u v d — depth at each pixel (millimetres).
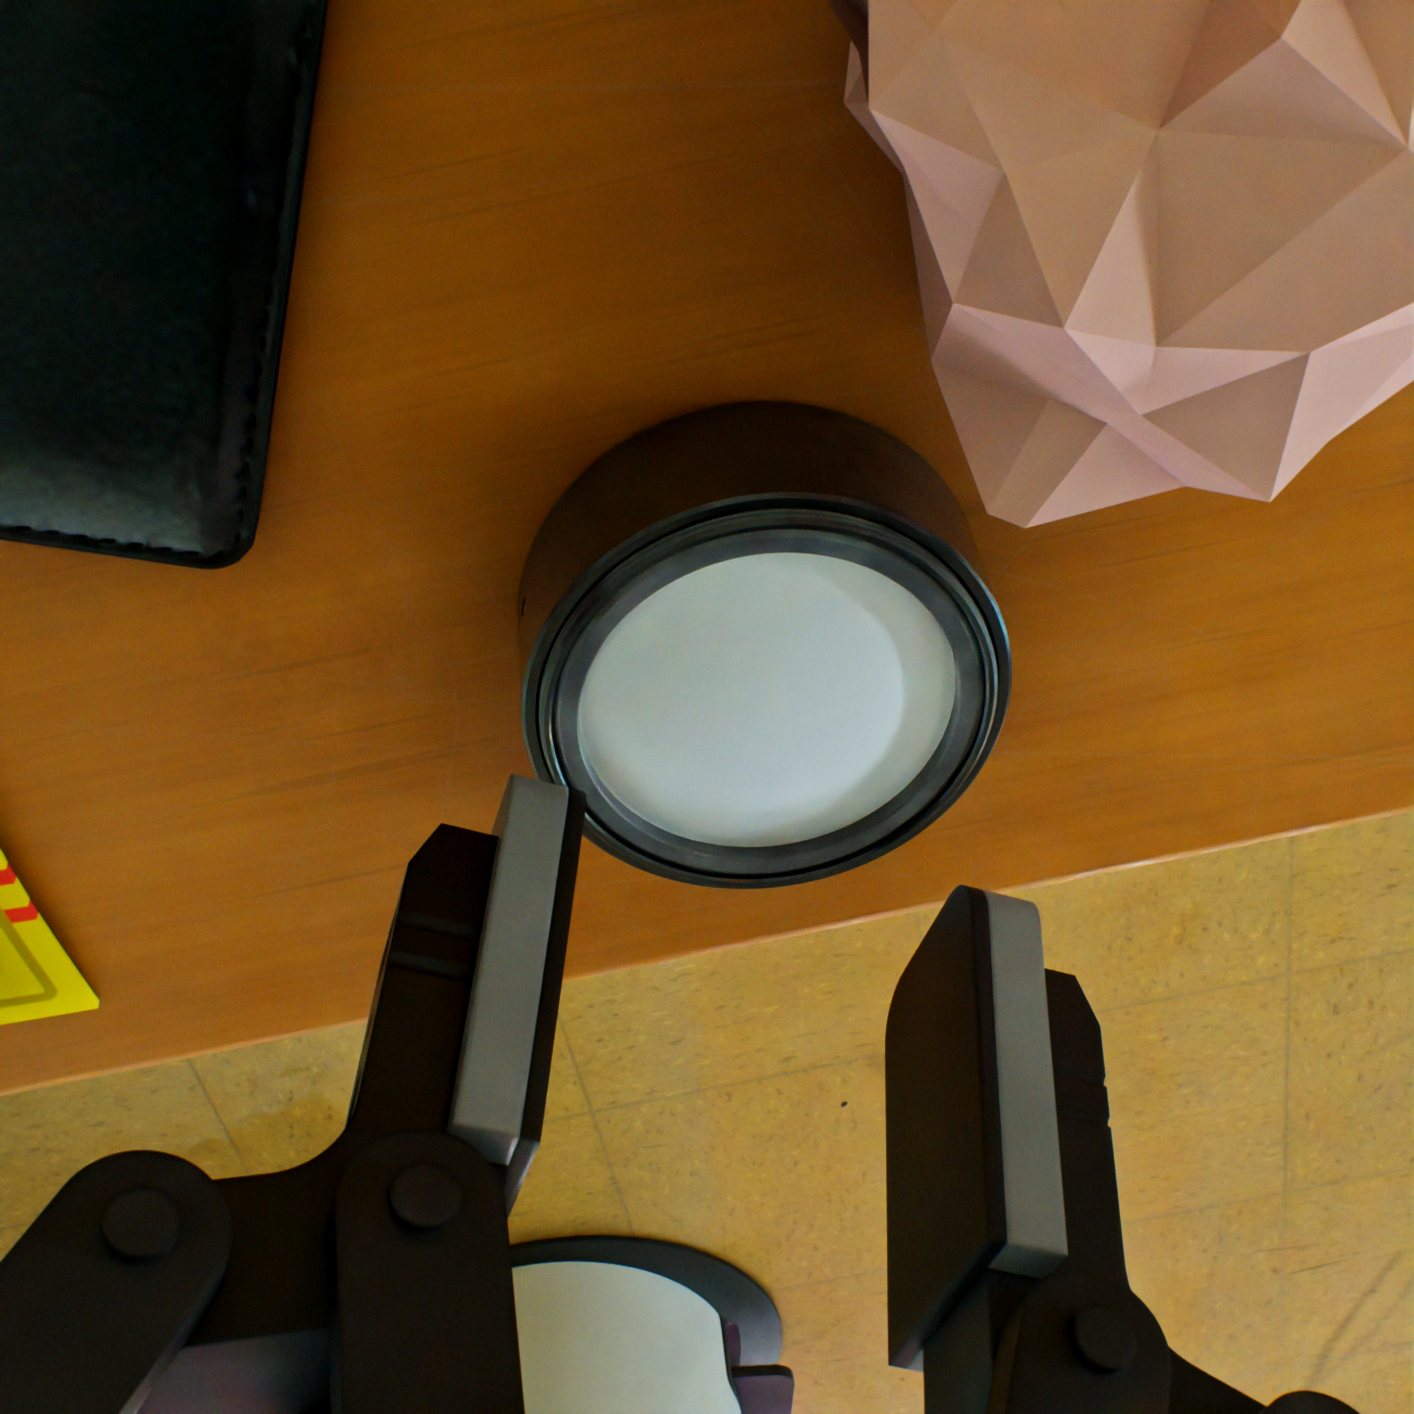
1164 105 140
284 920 230
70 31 157
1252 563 209
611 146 173
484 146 172
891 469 188
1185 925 1584
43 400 177
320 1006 239
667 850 203
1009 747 223
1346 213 141
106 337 174
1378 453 202
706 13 167
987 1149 152
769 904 235
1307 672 220
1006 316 150
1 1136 1613
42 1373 119
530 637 189
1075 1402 138
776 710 192
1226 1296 1928
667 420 192
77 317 173
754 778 198
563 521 192
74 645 202
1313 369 149
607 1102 1657
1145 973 1616
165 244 169
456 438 191
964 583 186
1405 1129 1783
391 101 169
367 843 223
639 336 186
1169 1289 1911
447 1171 134
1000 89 138
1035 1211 149
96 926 227
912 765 201
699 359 188
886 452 190
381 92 169
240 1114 1623
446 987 153
